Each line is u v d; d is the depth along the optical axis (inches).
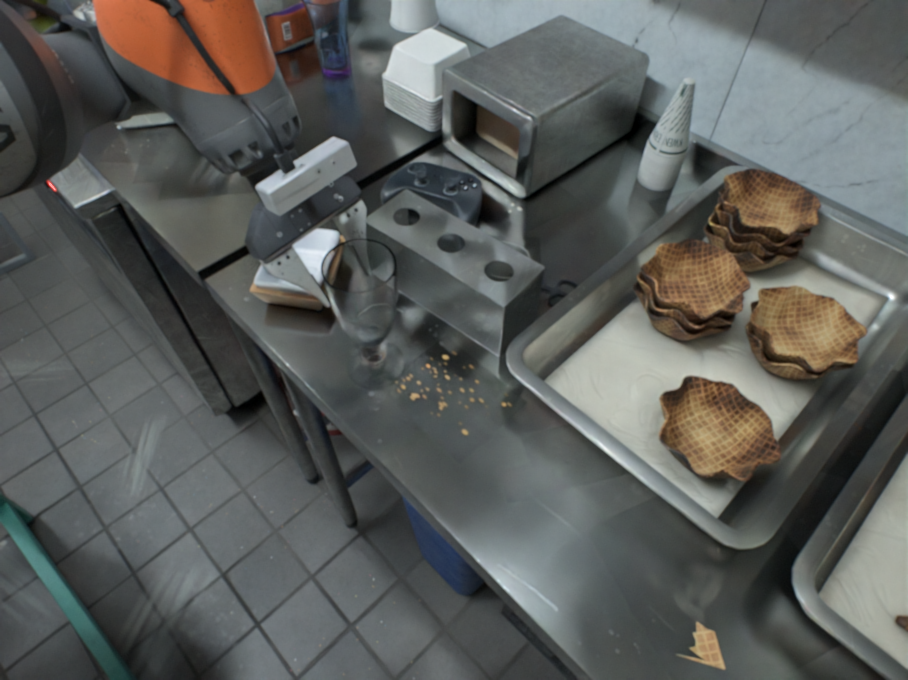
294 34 47.24
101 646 49.53
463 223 29.79
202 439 67.12
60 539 60.29
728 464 25.79
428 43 40.08
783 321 29.59
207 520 61.48
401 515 61.79
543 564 23.61
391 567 58.67
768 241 29.77
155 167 38.82
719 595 22.91
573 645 21.86
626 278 31.00
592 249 34.26
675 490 22.78
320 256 32.53
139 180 38.02
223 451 66.20
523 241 34.66
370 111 42.71
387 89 42.07
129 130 41.30
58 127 16.37
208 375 58.79
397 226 29.66
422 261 33.60
